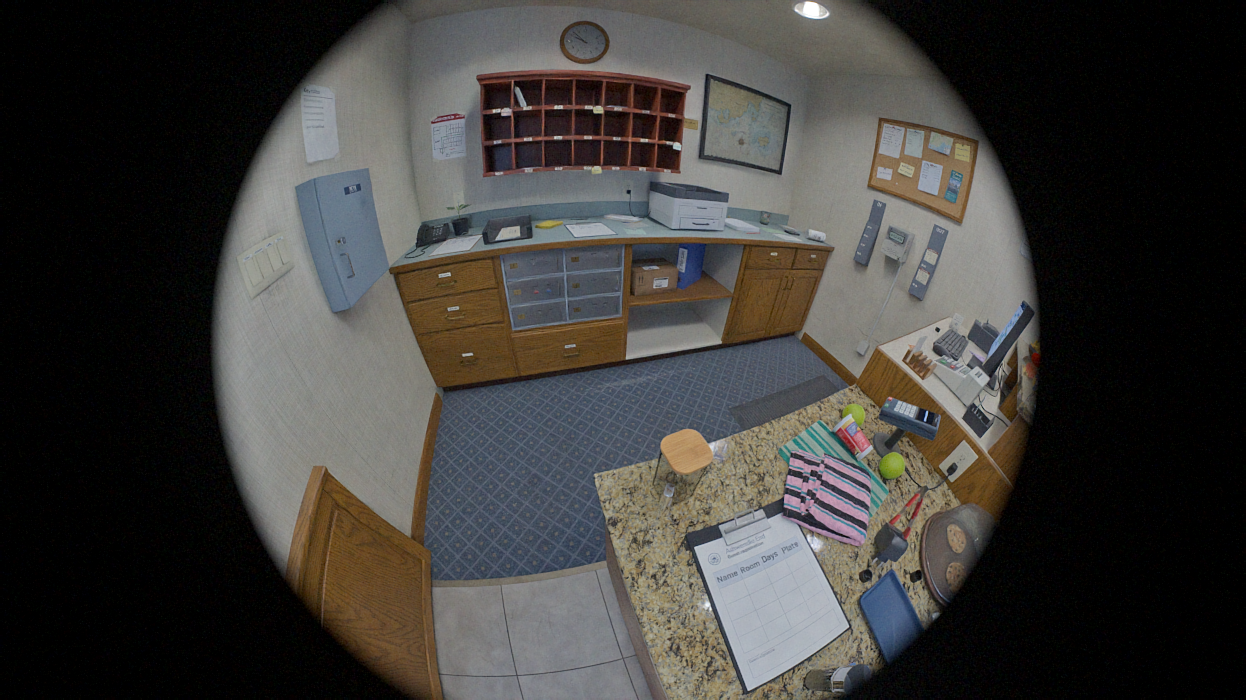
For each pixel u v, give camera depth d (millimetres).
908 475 468
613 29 1095
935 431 396
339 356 669
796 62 1284
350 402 696
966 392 449
